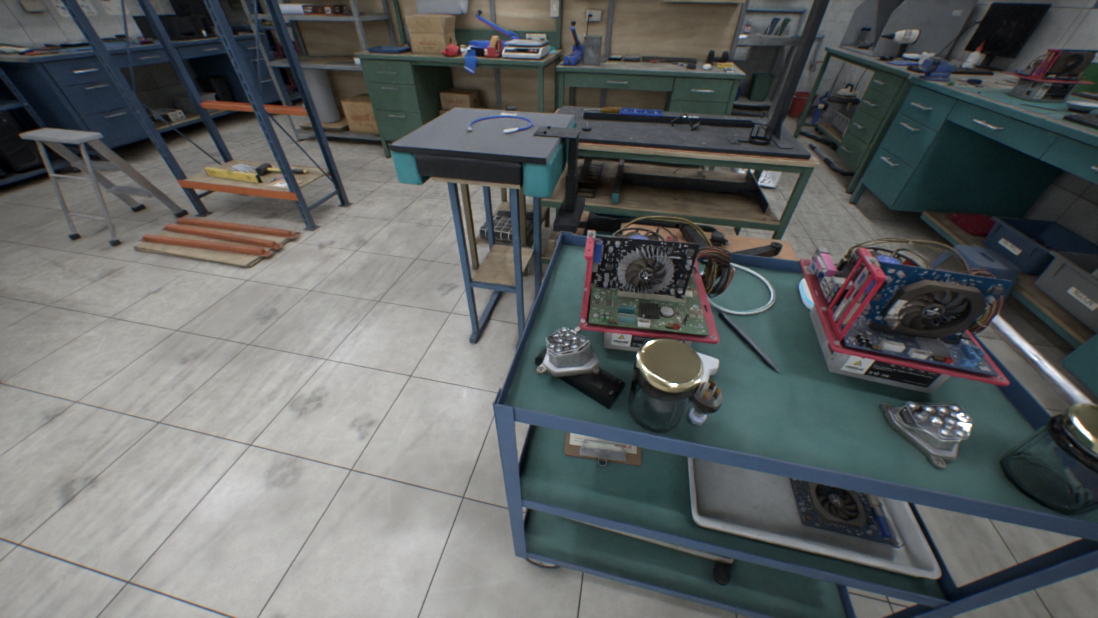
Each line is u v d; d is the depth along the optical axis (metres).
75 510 1.141
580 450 0.814
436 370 1.571
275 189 2.357
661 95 3.400
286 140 3.955
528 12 3.232
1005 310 1.895
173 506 1.152
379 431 1.352
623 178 1.908
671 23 3.067
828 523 0.700
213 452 1.287
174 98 4.028
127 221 2.558
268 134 2.100
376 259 2.217
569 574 1.024
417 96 3.146
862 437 0.521
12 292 1.954
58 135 2.104
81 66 2.996
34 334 1.719
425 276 2.088
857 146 2.931
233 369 1.568
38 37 3.224
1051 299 1.695
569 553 0.926
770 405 0.561
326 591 0.991
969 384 0.593
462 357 1.628
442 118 1.355
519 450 1.300
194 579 1.010
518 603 0.975
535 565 1.039
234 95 4.445
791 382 0.594
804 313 0.722
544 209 2.390
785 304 0.743
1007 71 2.531
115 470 1.237
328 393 1.478
